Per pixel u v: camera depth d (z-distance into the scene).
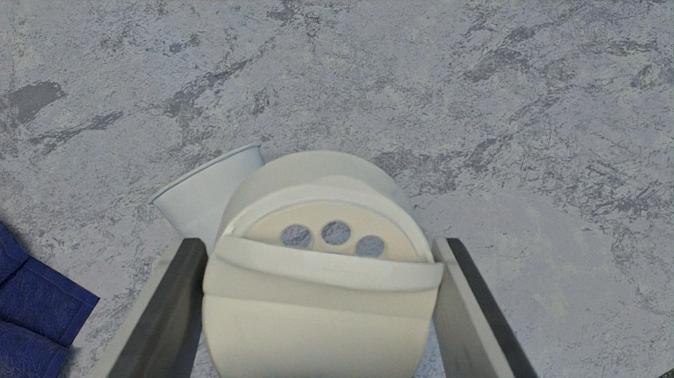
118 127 0.329
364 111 0.327
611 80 0.330
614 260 0.289
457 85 0.332
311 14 0.356
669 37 0.340
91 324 0.285
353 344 0.110
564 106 0.324
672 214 0.297
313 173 0.109
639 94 0.326
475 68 0.336
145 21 0.358
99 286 0.293
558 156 0.312
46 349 0.263
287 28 0.352
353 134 0.322
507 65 0.336
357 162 0.122
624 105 0.323
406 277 0.090
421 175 0.311
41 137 0.328
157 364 0.082
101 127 0.329
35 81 0.344
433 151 0.316
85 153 0.323
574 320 0.278
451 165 0.312
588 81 0.330
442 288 0.111
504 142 0.317
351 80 0.336
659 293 0.281
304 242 0.298
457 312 0.098
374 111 0.327
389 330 0.114
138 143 0.324
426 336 0.115
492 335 0.085
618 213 0.298
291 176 0.110
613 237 0.293
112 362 0.077
